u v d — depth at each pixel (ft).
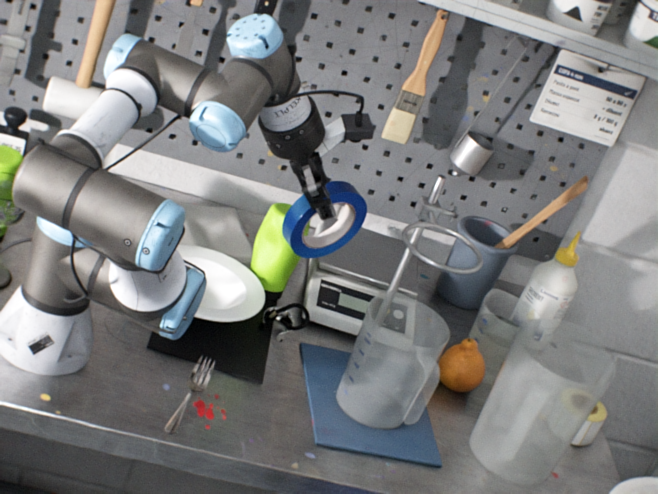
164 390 5.247
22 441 7.696
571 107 6.414
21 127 6.559
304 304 6.066
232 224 6.587
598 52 5.647
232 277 5.947
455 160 6.531
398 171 6.735
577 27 5.702
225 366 5.514
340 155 6.666
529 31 5.577
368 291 6.217
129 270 4.310
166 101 4.596
